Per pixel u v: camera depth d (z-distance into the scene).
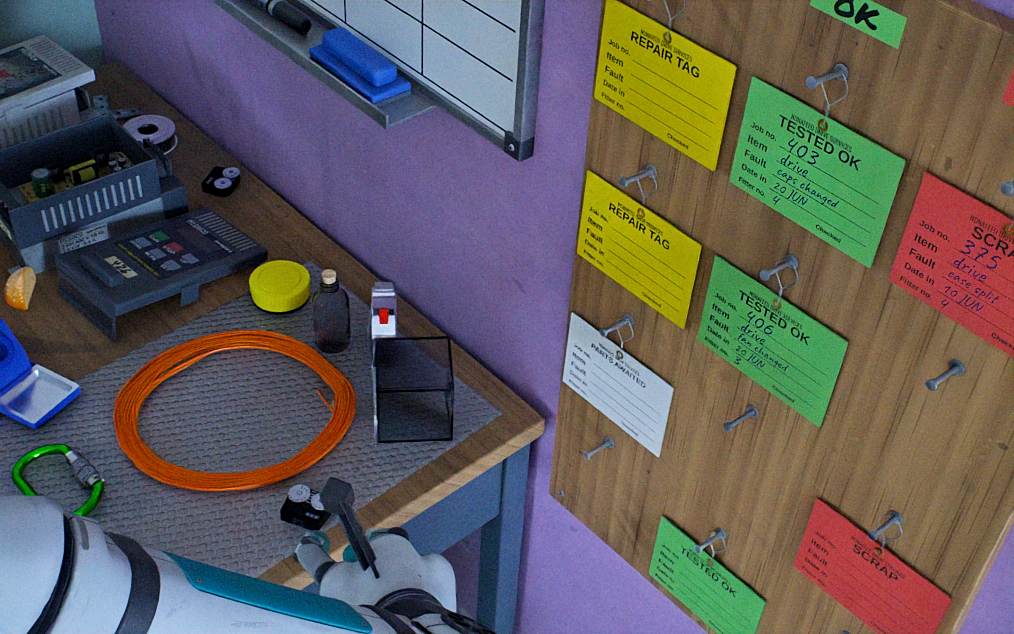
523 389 1.363
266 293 1.404
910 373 0.903
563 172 1.144
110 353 1.362
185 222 1.497
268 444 1.279
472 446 1.292
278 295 1.403
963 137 0.785
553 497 1.374
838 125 0.849
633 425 1.185
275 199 1.580
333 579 0.888
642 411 1.164
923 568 0.980
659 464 1.192
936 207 0.816
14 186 1.499
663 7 0.932
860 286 0.904
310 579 1.180
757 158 0.917
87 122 1.515
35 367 1.319
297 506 1.196
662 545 1.238
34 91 1.527
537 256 1.233
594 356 1.186
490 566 1.481
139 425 1.288
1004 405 0.852
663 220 1.028
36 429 1.267
